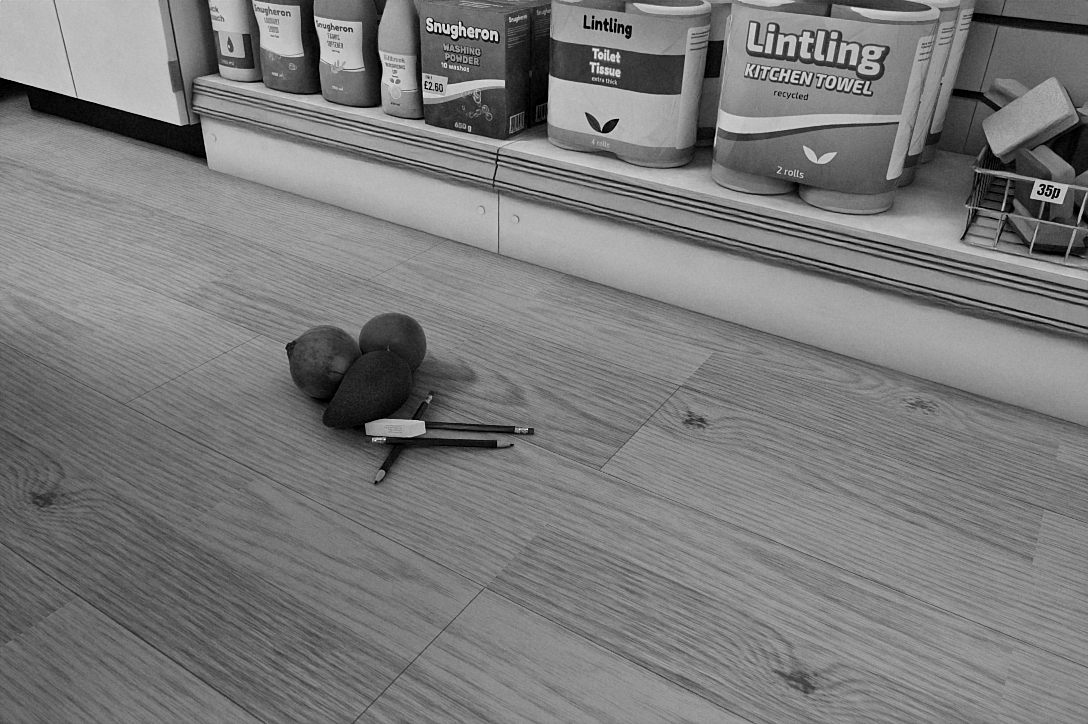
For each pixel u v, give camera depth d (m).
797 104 1.012
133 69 1.536
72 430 0.895
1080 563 0.771
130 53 1.522
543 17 1.244
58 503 0.798
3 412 0.918
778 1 0.975
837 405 0.978
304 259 1.268
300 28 1.383
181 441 0.884
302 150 1.438
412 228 1.379
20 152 1.638
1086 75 1.147
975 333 0.978
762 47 1.002
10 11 1.663
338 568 0.738
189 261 1.250
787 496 0.838
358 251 1.298
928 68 1.047
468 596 0.716
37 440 0.878
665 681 0.649
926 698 0.643
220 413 0.928
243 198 1.469
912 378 1.033
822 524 0.805
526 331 1.103
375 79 1.364
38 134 1.735
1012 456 0.905
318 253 1.287
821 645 0.683
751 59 1.015
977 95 1.237
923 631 0.698
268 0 1.372
